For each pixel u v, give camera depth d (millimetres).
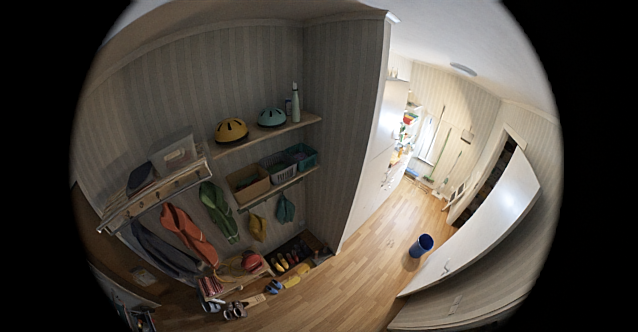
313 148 1355
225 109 823
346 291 1551
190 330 699
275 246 2004
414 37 710
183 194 834
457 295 559
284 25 731
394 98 980
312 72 983
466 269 710
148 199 608
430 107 2370
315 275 1739
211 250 1069
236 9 383
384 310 1271
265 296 1450
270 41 760
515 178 455
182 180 783
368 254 1963
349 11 519
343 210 1388
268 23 661
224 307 1199
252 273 1293
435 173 2789
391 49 1565
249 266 1244
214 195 905
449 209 2467
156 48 316
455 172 2385
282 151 1281
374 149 1127
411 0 240
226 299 1301
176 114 609
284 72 958
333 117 1031
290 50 884
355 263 1866
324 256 1896
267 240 1801
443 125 2283
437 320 503
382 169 1528
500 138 1062
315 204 1766
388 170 1977
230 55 659
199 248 938
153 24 144
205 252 991
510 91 479
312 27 777
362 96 795
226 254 1398
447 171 2537
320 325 1183
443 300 679
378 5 374
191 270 918
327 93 975
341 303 1421
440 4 176
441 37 474
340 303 1421
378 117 844
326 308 1372
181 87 559
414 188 2995
